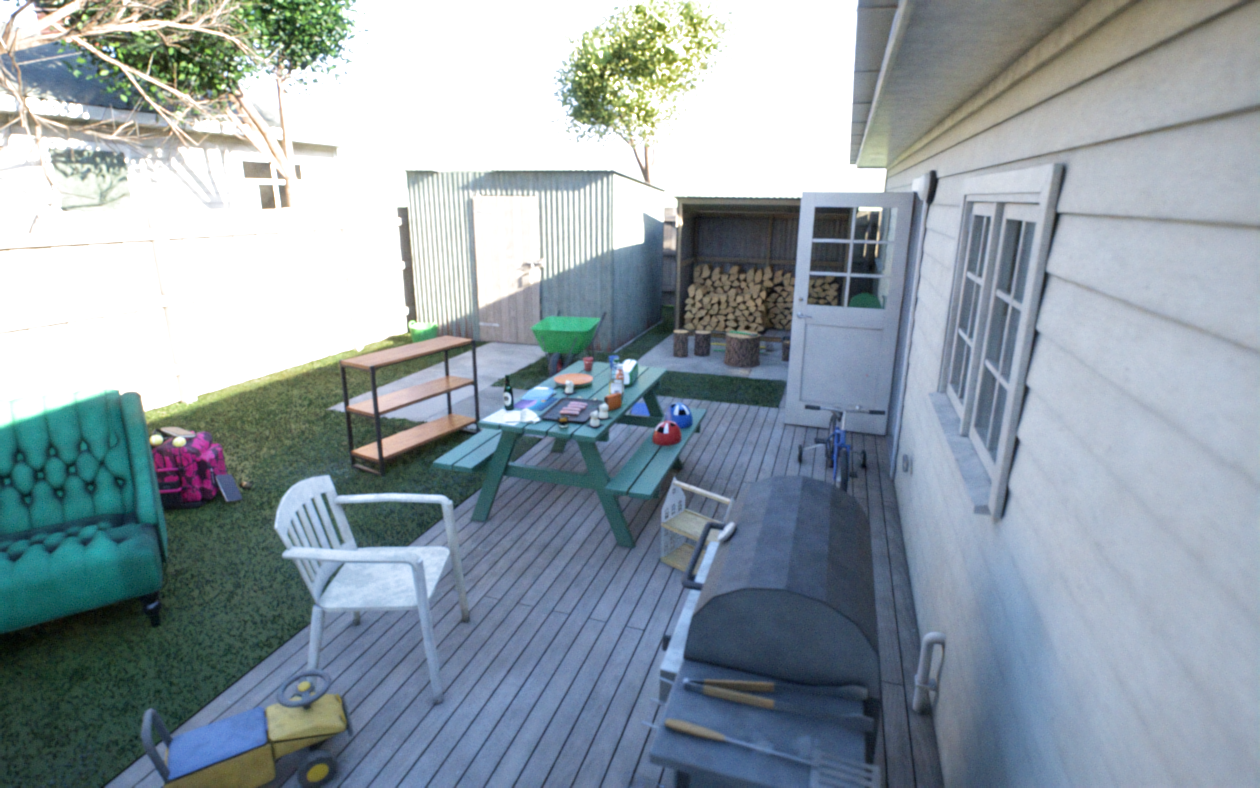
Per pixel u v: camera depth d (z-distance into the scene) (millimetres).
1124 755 1039
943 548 2679
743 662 1556
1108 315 1268
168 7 6922
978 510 1917
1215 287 908
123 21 5025
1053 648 1364
